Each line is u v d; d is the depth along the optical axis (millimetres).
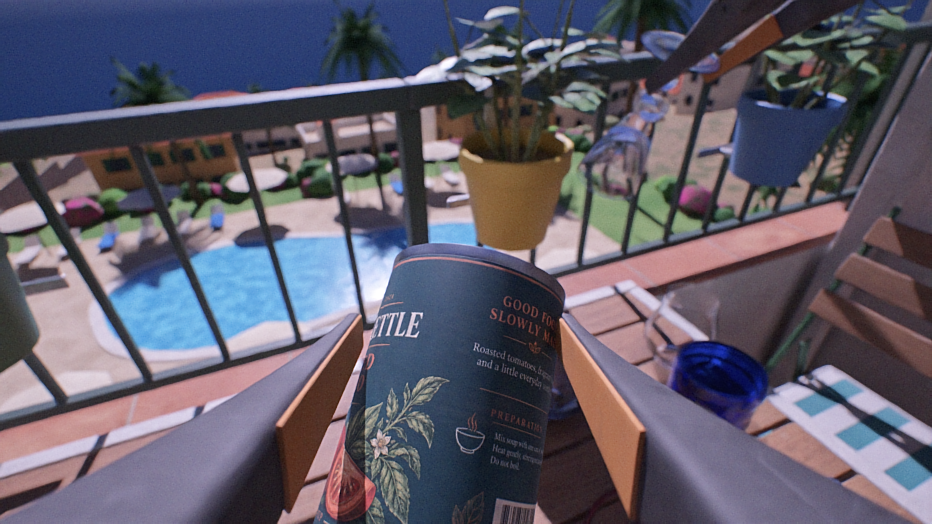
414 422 119
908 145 856
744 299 1067
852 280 805
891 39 859
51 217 511
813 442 501
